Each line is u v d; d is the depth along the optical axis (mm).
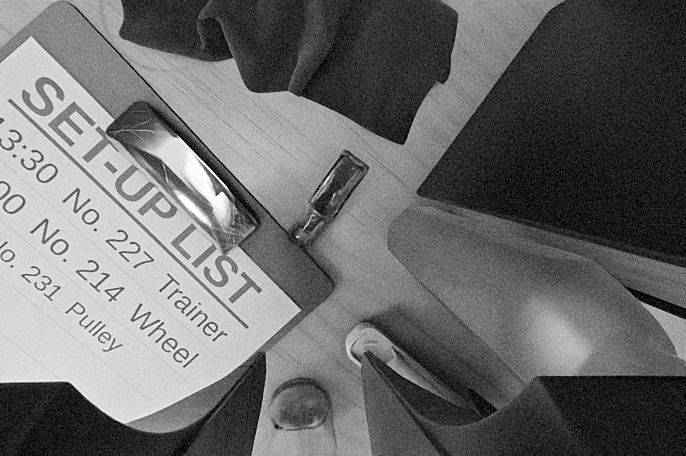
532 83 188
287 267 235
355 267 245
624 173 100
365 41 214
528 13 236
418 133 237
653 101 108
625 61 131
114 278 220
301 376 251
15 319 216
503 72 239
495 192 153
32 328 218
